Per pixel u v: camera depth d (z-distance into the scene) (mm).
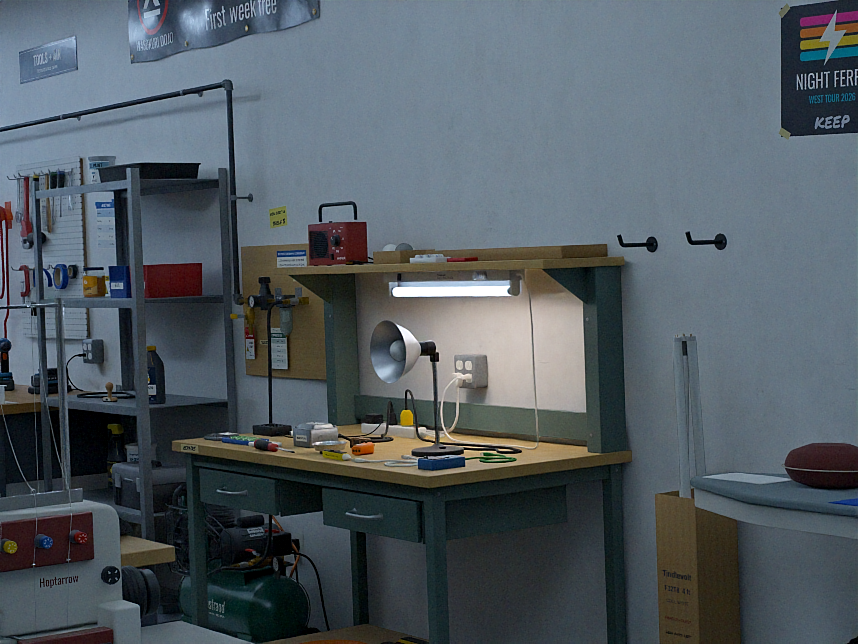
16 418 7218
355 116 5935
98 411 6748
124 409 6566
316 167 6149
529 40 5174
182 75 6904
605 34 4905
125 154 7340
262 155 6442
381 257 5442
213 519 6314
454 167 5502
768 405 4479
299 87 6213
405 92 5694
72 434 7364
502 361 5355
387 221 5814
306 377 6239
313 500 5257
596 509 5038
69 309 7814
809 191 4333
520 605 5344
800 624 4429
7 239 8298
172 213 7030
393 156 5767
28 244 8048
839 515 3739
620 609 4914
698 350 4672
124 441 7397
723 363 4600
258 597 5977
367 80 5867
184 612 6361
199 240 6861
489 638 5479
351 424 5946
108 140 7462
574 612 5140
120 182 6497
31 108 8090
